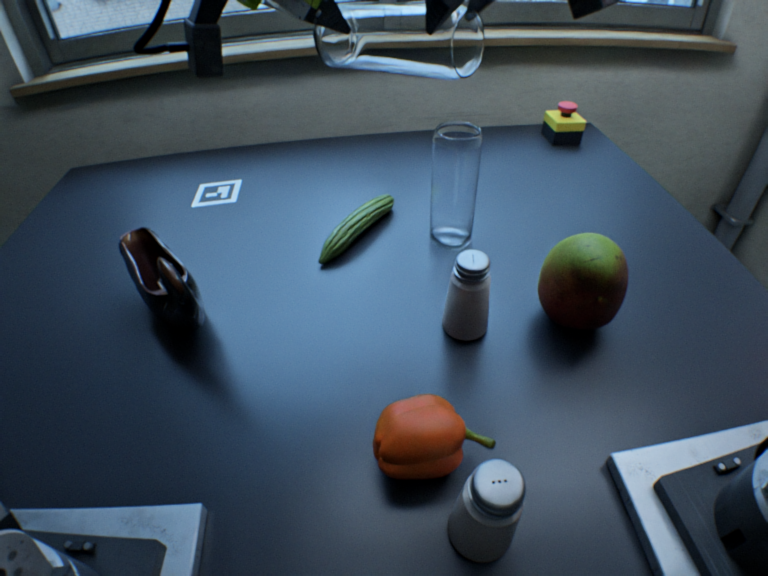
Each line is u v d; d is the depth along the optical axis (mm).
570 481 388
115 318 565
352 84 961
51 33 853
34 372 499
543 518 365
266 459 416
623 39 907
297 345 522
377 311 559
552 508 371
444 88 988
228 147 952
